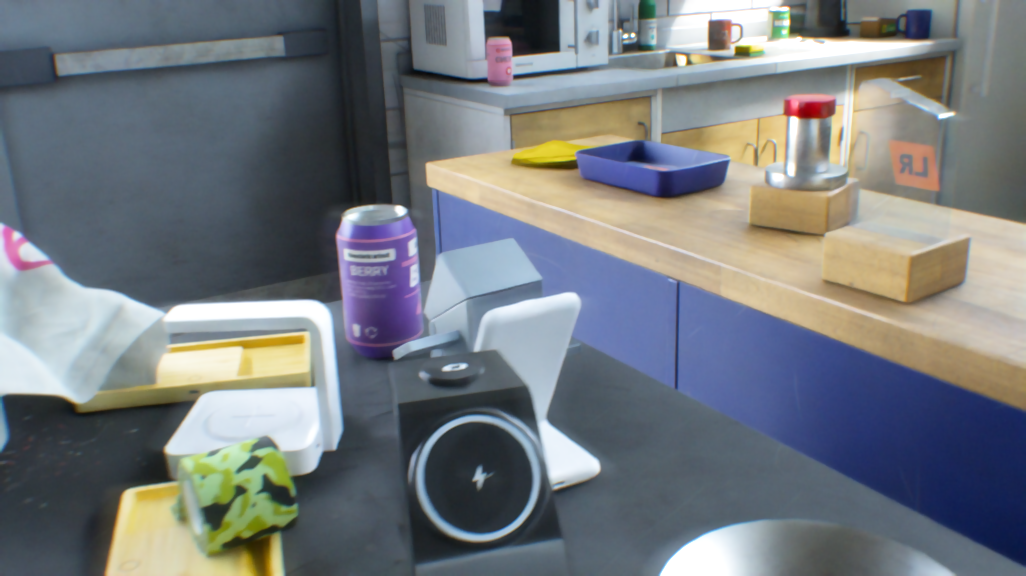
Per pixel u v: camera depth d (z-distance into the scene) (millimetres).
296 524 613
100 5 2656
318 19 2980
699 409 744
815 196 1150
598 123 2705
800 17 3802
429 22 2836
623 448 691
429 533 444
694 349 1151
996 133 3626
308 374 799
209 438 685
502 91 2556
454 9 2701
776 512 608
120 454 708
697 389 1161
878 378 931
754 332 1060
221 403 738
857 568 511
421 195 3038
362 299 836
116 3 2675
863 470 969
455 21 2710
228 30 2849
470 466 453
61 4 2606
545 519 455
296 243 3125
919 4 3536
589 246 1286
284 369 821
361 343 851
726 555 517
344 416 754
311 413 717
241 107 2925
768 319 1038
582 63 2875
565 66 2847
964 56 3431
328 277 3213
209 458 549
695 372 1158
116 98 2736
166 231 2901
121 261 2854
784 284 1008
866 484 970
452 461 453
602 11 2866
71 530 616
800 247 1122
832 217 1158
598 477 655
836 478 643
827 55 3072
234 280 3048
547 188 1436
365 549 585
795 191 1165
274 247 3090
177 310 688
